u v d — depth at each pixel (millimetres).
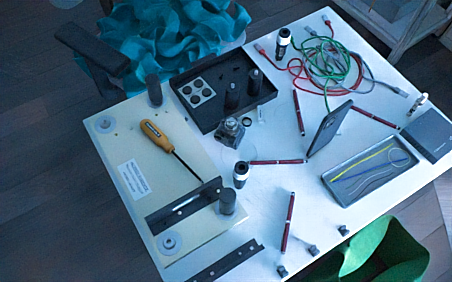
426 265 1102
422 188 1542
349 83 932
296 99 896
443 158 833
